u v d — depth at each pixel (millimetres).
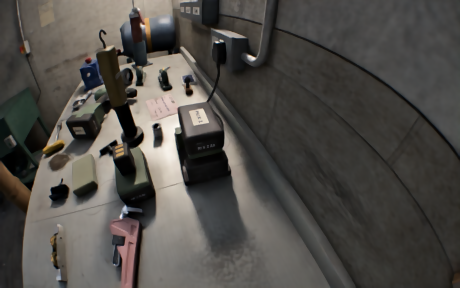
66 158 400
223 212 348
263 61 306
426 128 97
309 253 291
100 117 505
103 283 215
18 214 870
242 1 312
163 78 666
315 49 204
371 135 166
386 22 98
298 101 273
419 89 94
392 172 145
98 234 279
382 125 148
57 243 219
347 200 220
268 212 353
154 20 935
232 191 383
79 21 818
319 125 245
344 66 173
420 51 78
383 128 148
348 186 215
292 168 338
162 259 271
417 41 77
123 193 300
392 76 119
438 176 88
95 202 327
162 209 340
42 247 215
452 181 71
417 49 81
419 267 98
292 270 270
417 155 112
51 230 251
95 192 344
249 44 352
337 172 231
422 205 107
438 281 63
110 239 278
